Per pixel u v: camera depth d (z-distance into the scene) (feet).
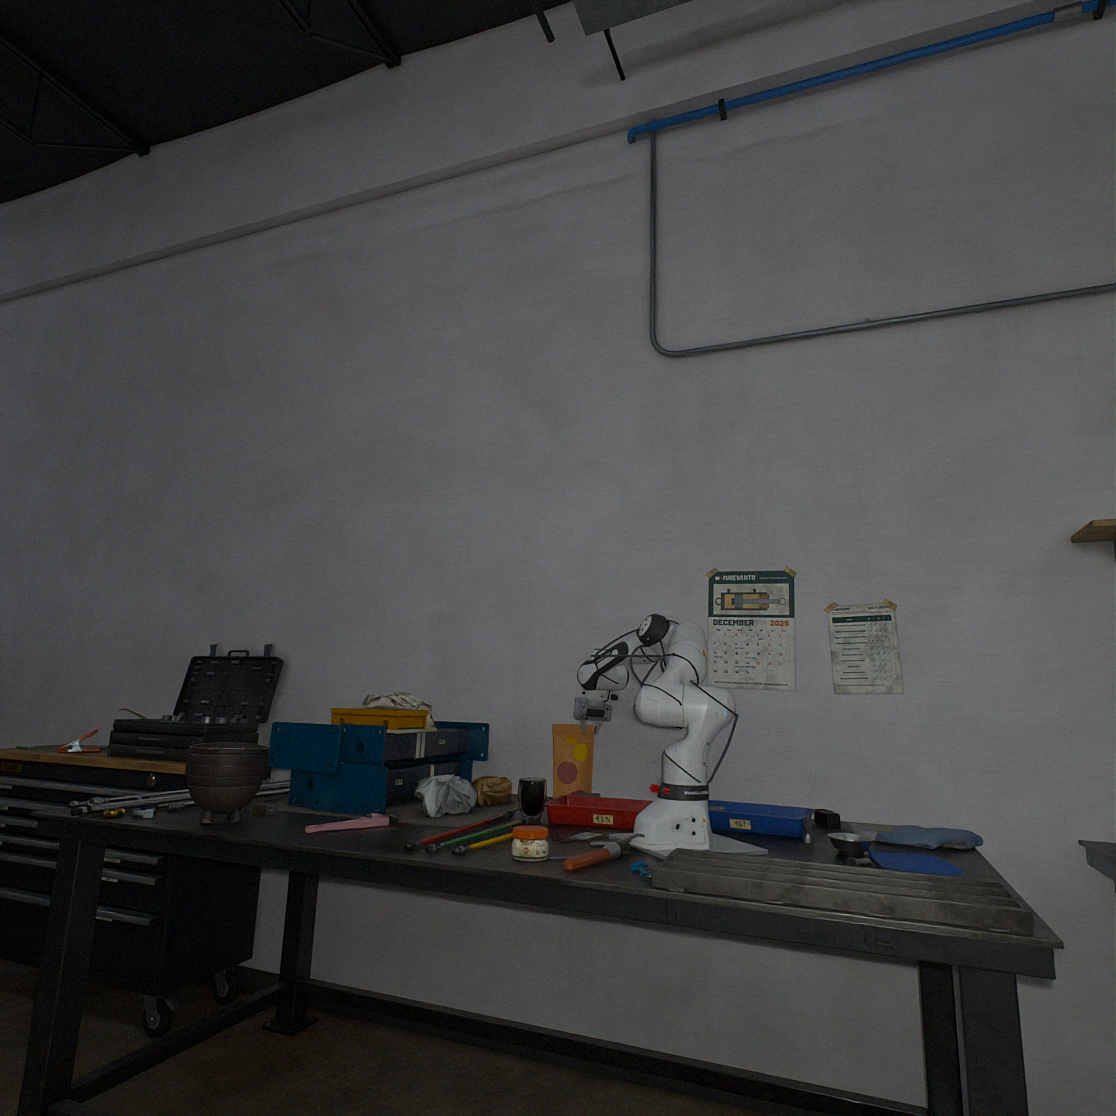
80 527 13.171
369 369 11.334
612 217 10.207
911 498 8.013
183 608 11.811
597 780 8.701
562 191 10.621
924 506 7.947
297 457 11.533
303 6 11.232
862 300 8.652
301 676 10.650
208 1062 8.050
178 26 11.539
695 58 9.923
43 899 9.294
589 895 4.639
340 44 10.719
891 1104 6.586
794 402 8.715
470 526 10.074
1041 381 7.759
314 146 12.477
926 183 8.642
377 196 11.937
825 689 7.955
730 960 7.775
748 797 8.031
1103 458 7.405
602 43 10.576
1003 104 8.488
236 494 11.873
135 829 6.171
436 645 9.901
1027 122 8.345
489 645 9.599
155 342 13.414
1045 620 7.315
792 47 9.398
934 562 7.800
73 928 6.458
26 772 10.045
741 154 9.643
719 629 8.505
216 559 11.753
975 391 7.984
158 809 6.951
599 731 8.811
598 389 9.748
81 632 12.608
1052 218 8.041
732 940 7.807
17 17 11.543
